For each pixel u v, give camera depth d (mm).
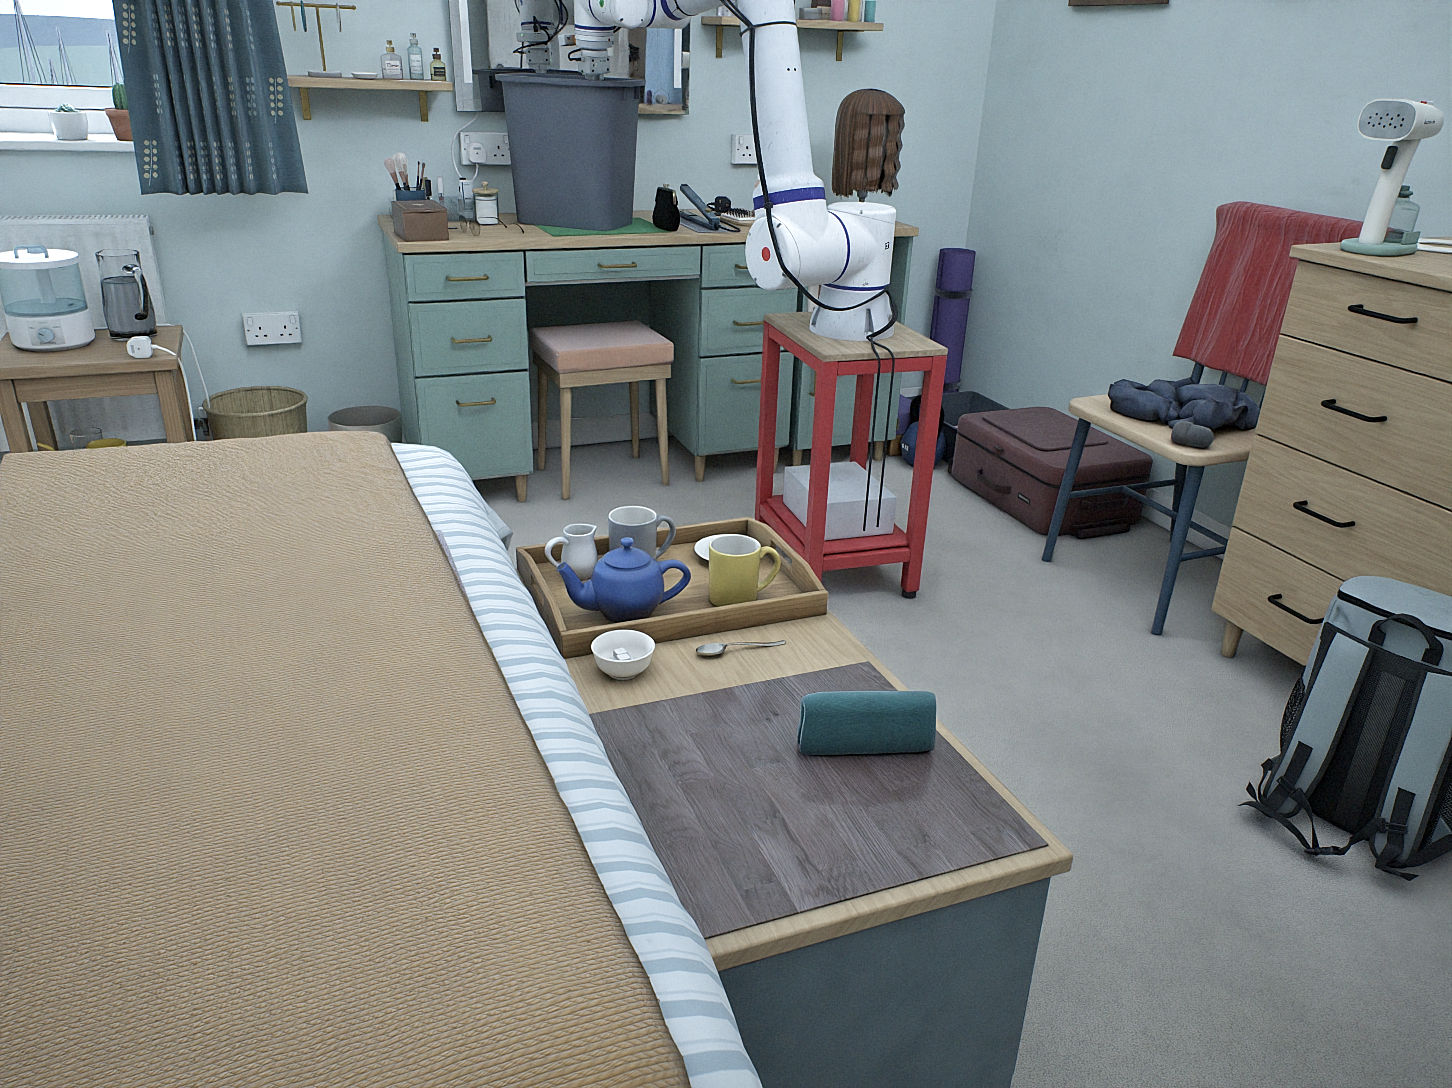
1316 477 2200
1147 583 2872
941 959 1218
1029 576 2886
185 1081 709
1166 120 3024
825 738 1345
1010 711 2294
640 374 3202
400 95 3082
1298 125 2652
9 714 1066
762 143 2343
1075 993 1619
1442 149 2346
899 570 2892
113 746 1026
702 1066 767
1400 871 1891
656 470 3500
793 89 2312
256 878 874
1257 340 2706
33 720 1059
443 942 816
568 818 965
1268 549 2330
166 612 1258
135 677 1132
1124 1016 1585
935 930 1194
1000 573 2896
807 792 1296
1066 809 2006
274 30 2761
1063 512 2909
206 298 3102
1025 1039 1541
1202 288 2834
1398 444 2032
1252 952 1707
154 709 1081
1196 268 2989
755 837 1220
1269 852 1921
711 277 3124
